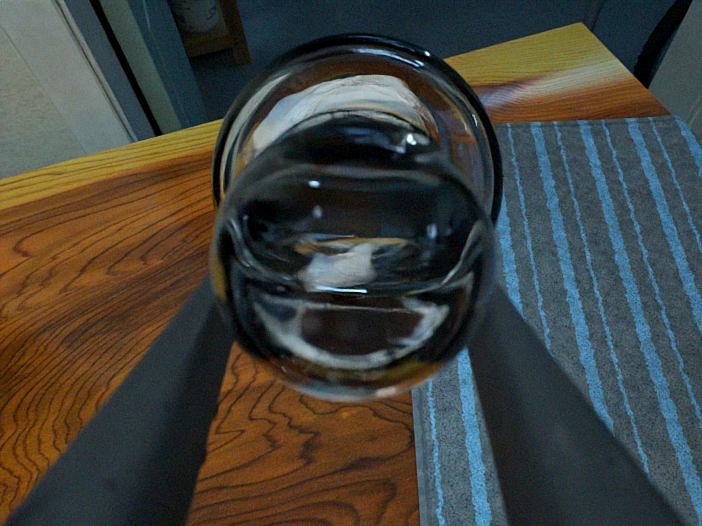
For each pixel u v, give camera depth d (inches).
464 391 18.74
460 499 16.90
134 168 25.86
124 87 29.85
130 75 61.59
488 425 3.56
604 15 86.33
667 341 19.22
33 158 28.50
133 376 3.08
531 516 2.70
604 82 26.85
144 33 31.56
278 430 18.60
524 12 88.18
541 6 88.74
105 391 19.81
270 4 94.38
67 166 26.24
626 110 25.70
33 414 19.52
